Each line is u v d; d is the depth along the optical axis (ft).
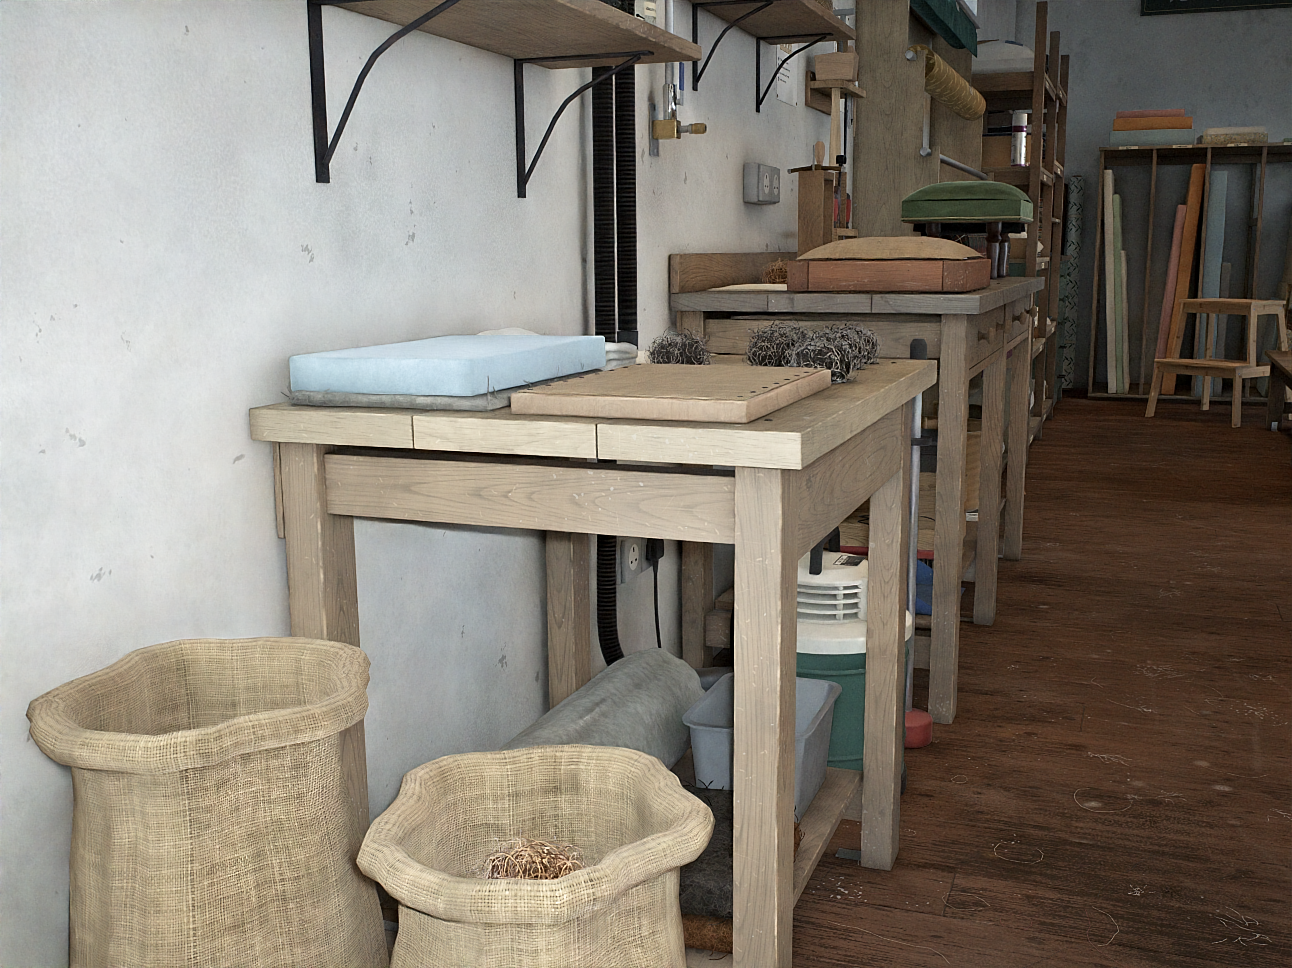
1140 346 28.980
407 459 4.682
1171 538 14.283
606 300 7.393
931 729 8.402
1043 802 7.512
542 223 6.893
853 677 7.242
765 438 4.008
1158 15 27.671
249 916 3.543
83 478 3.980
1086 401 27.010
